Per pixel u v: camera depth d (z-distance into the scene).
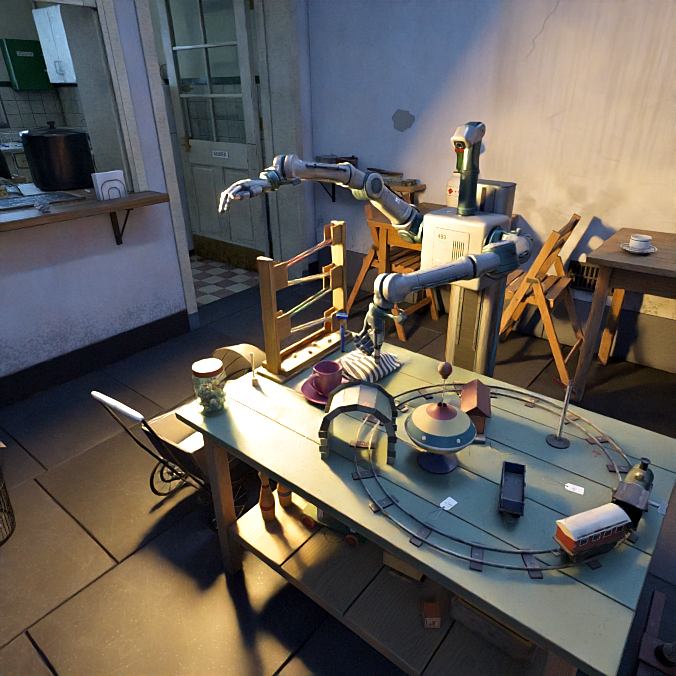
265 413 1.356
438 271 1.340
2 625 1.495
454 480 1.114
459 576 0.897
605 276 2.190
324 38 3.326
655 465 1.152
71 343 2.699
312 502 1.185
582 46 2.449
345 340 1.702
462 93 2.884
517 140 2.784
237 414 1.354
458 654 1.176
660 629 1.451
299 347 1.665
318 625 1.474
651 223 2.525
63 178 2.835
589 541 0.880
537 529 0.989
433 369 1.554
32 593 1.585
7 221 2.127
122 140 2.613
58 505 1.921
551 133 2.665
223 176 4.122
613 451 1.196
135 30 2.525
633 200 2.538
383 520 1.014
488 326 2.002
